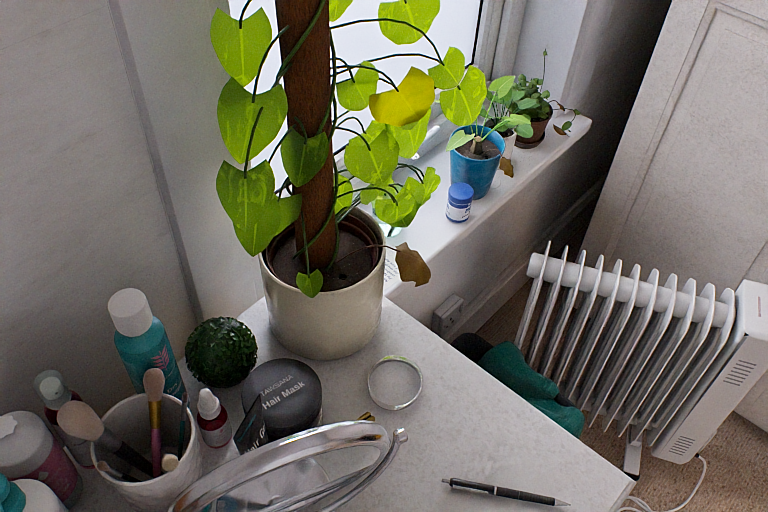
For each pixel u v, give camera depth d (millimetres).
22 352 780
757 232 1520
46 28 600
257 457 438
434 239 1367
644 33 1842
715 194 1540
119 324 661
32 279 735
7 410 810
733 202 1520
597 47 1576
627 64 1873
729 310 1397
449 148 1269
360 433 472
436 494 760
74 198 721
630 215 1740
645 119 1550
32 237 707
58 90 641
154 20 655
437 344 891
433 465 782
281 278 815
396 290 1290
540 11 1506
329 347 841
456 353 883
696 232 1630
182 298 948
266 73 1088
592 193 2277
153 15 651
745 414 1831
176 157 772
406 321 913
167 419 742
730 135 1440
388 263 1321
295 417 747
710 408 1534
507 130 1484
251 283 1021
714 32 1349
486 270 1901
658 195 1646
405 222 970
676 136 1530
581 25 1459
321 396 768
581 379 1790
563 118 1639
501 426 817
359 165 741
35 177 672
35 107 632
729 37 1332
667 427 1675
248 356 806
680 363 1501
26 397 822
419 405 832
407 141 852
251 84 1076
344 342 841
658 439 1725
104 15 635
